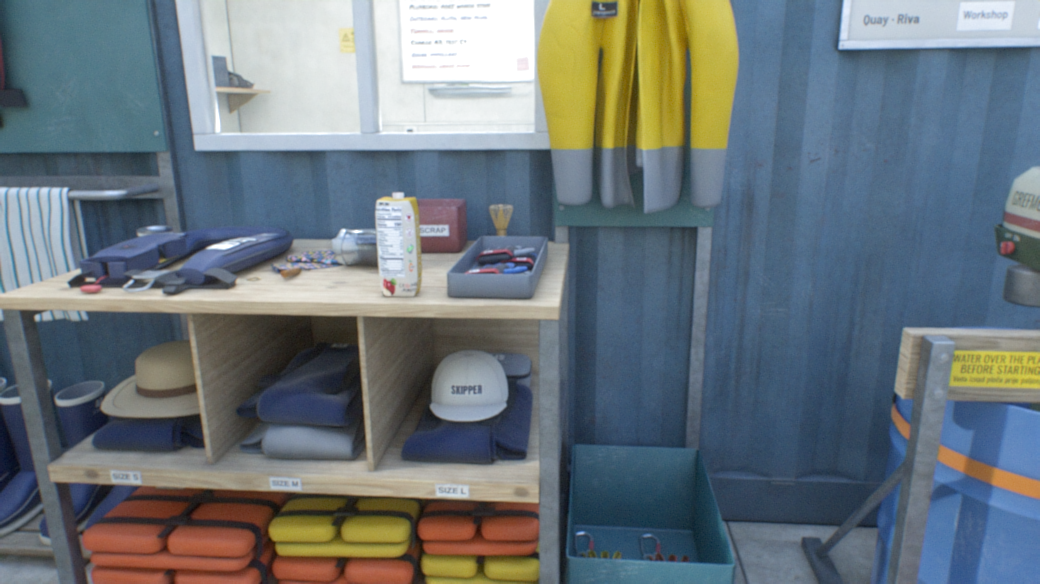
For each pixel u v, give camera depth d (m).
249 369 1.652
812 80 1.751
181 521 1.602
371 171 1.950
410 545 1.689
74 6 1.832
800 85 1.765
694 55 1.562
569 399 2.079
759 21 1.760
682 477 1.987
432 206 1.890
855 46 1.707
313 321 2.018
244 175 1.956
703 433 2.028
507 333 1.971
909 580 1.368
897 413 1.570
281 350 1.824
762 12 1.754
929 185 1.790
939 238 1.855
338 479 1.445
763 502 2.062
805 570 1.863
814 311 1.907
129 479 1.493
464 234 1.839
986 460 1.345
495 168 1.902
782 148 1.824
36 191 1.798
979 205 1.817
